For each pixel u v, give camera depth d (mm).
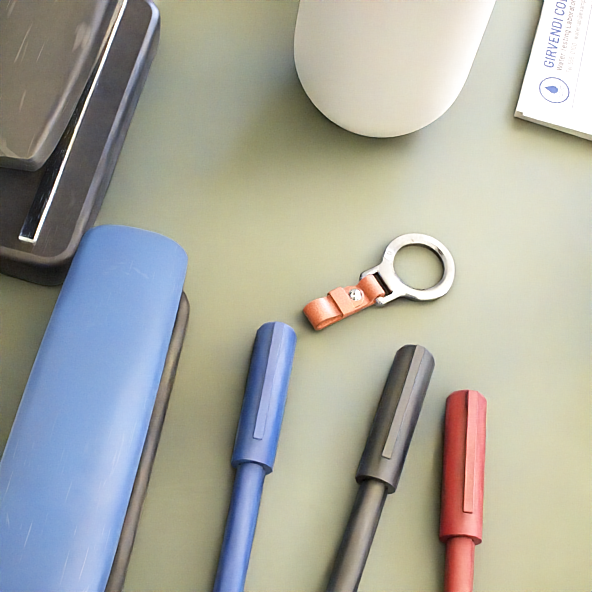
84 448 350
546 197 471
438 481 419
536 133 482
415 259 453
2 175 432
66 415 355
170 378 416
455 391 422
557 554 412
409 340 440
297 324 438
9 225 424
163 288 387
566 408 435
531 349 443
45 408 356
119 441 354
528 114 480
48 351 368
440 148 475
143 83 467
